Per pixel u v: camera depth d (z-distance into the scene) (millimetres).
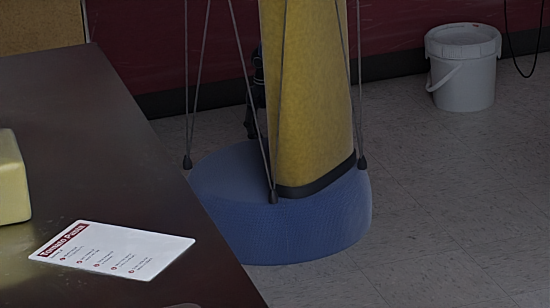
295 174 4164
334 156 4268
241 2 5253
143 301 2148
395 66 5512
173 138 5135
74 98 2928
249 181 4316
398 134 5032
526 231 4308
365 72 5485
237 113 5308
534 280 4038
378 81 5505
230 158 4479
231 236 4212
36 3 4404
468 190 4589
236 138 5097
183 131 5187
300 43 4035
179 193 2483
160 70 5256
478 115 5138
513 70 5514
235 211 4197
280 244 4190
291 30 4006
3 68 3119
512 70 5515
